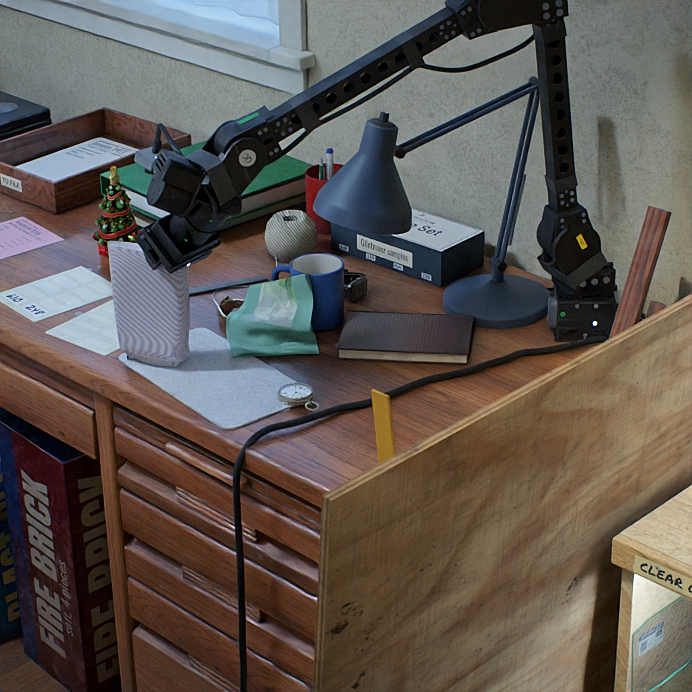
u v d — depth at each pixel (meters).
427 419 2.390
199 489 2.480
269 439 2.348
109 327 2.663
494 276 2.684
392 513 1.654
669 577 1.929
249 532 2.431
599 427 1.888
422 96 2.886
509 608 1.901
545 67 2.413
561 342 2.593
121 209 2.864
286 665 2.474
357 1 2.918
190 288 2.775
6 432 2.943
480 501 1.765
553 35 2.390
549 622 1.984
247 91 3.199
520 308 2.655
